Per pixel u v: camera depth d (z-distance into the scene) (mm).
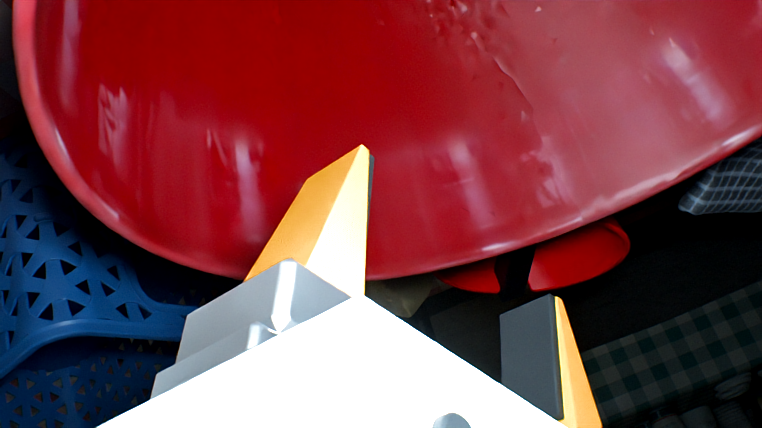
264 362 101
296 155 331
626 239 505
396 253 341
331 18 354
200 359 115
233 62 319
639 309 2760
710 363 1866
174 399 111
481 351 2829
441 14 370
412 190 353
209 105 304
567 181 360
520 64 369
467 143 364
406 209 349
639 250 2502
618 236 514
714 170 602
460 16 371
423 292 687
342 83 352
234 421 99
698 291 2738
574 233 561
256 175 314
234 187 304
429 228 350
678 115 351
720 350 1871
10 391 635
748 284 2710
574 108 364
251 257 299
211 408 104
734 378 1882
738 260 2744
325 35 352
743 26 335
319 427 87
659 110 354
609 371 1908
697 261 2773
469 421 99
